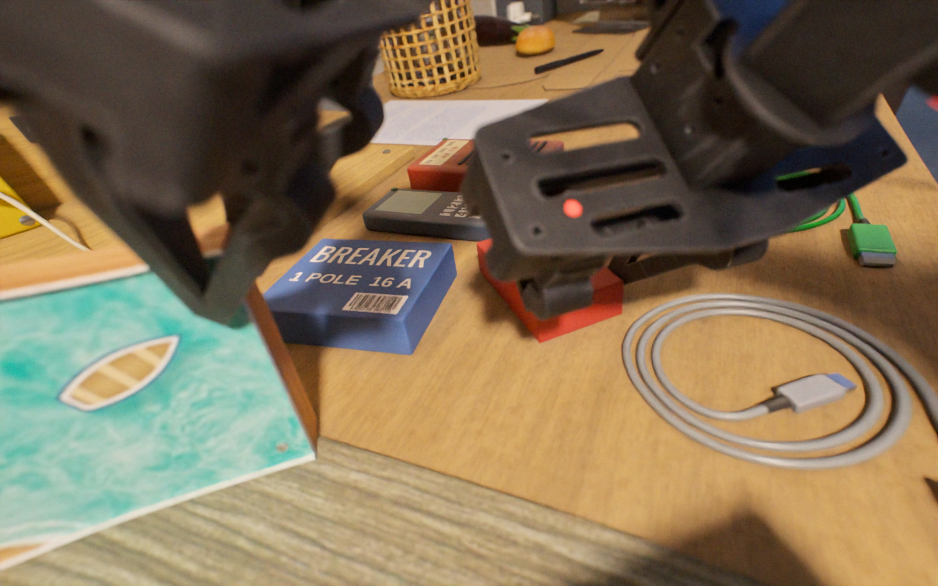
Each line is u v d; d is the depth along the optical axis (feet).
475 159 0.482
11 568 0.647
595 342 0.838
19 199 1.402
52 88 0.202
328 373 0.856
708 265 0.708
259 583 0.570
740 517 0.576
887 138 0.613
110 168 0.220
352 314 0.853
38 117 0.336
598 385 0.759
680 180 0.517
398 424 0.744
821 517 0.571
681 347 0.806
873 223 1.034
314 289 0.934
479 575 0.545
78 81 0.199
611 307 0.869
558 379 0.778
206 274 0.496
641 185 0.502
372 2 0.326
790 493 0.594
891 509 0.577
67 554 0.643
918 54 0.362
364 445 0.720
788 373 0.738
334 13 0.277
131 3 0.183
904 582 0.527
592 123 0.518
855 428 0.643
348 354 0.891
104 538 0.649
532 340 0.860
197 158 0.219
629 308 0.901
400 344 0.855
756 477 0.613
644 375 0.751
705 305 0.870
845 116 0.406
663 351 0.803
